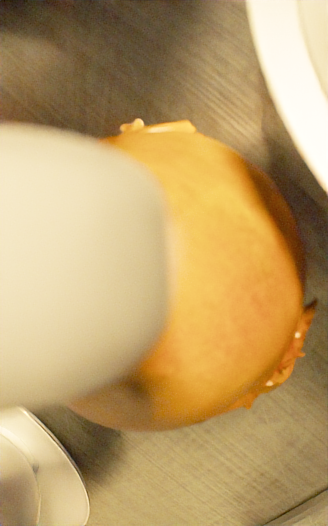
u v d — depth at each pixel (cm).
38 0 14.4
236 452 18.2
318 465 17.0
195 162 9.5
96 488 22.5
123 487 21.7
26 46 15.3
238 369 9.2
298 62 6.9
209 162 9.6
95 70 14.7
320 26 6.4
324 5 6.1
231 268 8.7
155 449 19.8
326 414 16.1
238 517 19.7
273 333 9.4
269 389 11.8
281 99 6.8
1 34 15.4
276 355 10.0
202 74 13.5
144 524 22.4
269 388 11.7
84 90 15.1
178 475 19.9
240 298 8.8
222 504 19.7
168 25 13.3
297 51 6.9
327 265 14.2
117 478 21.5
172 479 20.2
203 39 13.1
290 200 14.0
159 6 13.2
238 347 8.9
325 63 6.7
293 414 16.6
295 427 16.7
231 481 18.9
